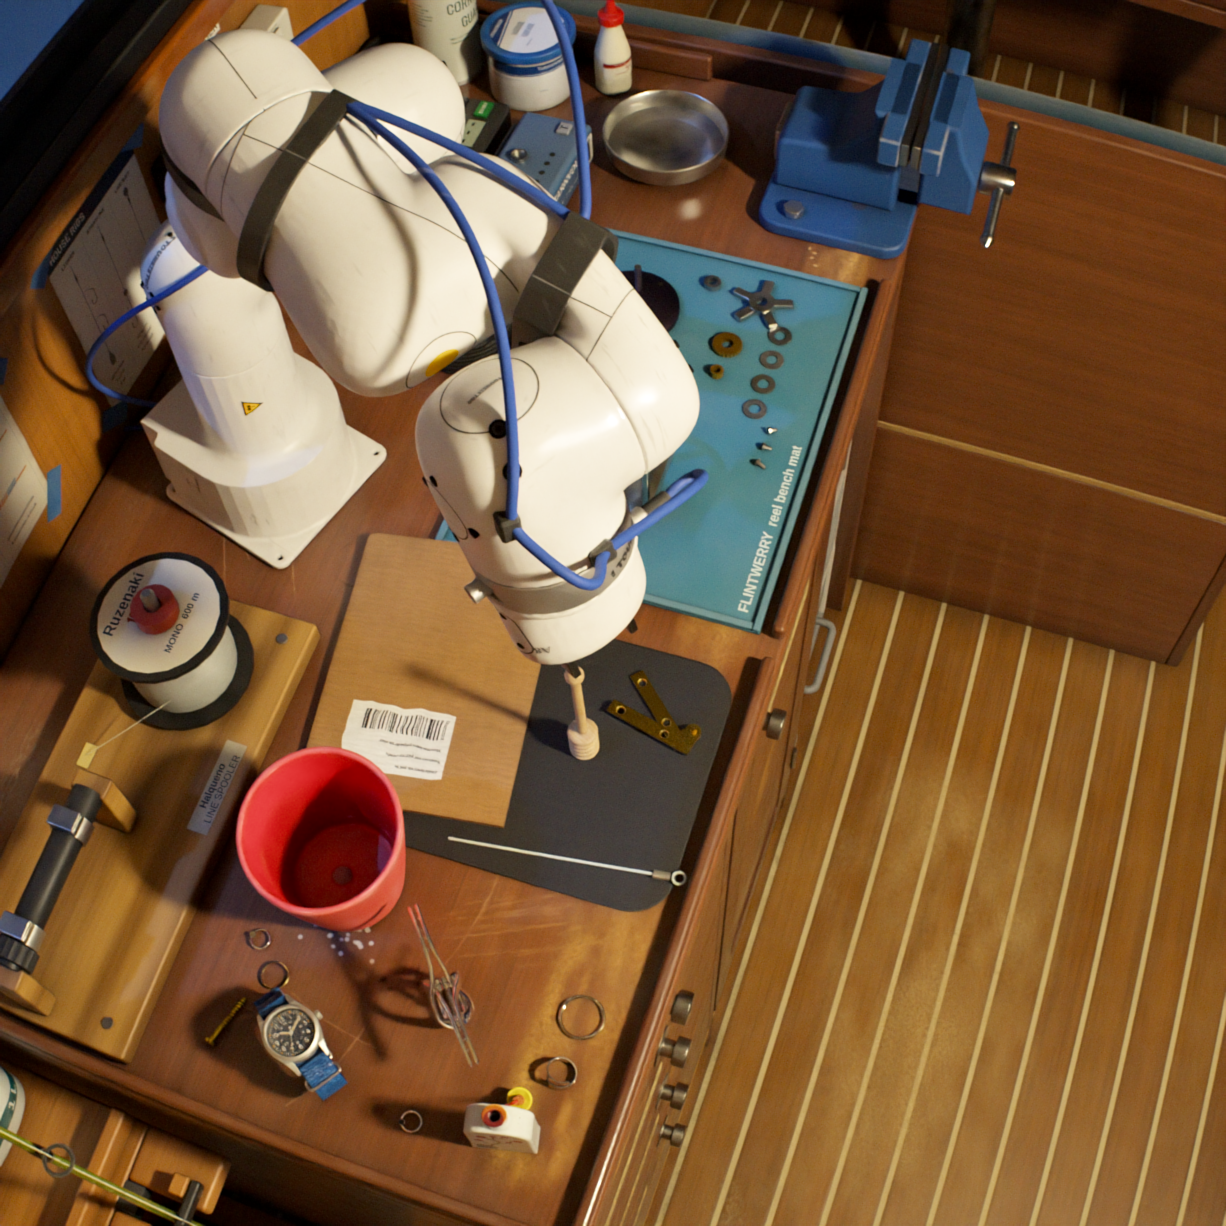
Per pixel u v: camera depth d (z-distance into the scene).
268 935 0.983
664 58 1.368
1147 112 2.610
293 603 1.111
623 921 0.986
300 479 1.085
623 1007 0.958
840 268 1.256
